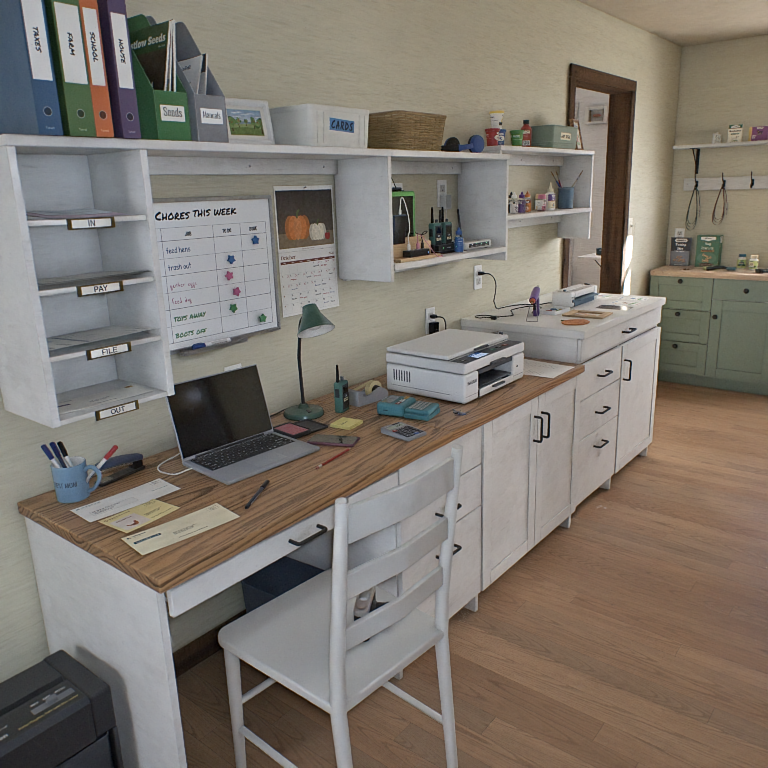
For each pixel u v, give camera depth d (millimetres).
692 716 1986
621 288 4761
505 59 3226
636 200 4794
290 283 2360
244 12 2064
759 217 5005
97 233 1795
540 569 2773
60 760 1478
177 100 1656
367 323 2717
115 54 1500
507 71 3254
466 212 3061
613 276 4764
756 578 2662
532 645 2315
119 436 1941
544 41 3485
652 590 2606
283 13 2178
